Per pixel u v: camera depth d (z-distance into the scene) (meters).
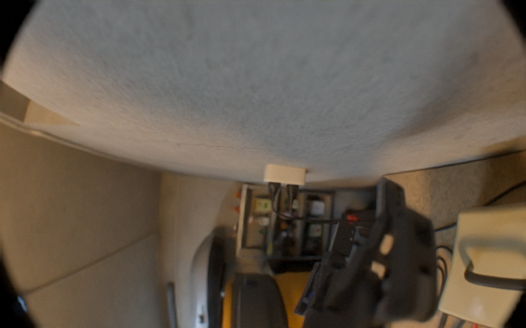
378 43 0.060
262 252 2.245
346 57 0.076
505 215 0.052
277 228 2.325
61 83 0.076
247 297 0.617
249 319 0.507
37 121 0.175
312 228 2.139
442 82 0.064
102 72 0.085
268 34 0.070
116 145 0.429
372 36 0.057
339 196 2.069
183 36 0.069
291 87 0.115
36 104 0.172
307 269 2.091
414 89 0.083
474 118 0.077
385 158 0.264
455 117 0.090
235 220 2.248
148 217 1.768
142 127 0.232
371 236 0.091
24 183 0.217
